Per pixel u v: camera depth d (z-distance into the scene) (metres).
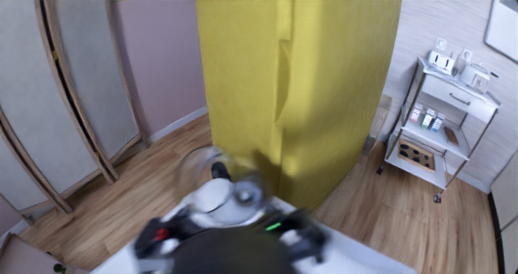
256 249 0.069
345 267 0.269
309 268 0.274
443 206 0.920
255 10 0.420
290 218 0.163
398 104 1.298
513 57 0.436
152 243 0.110
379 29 0.532
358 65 0.519
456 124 0.952
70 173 0.853
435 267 0.618
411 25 0.949
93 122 0.925
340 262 0.278
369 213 0.981
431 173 1.010
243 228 0.088
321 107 0.465
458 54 0.726
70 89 0.728
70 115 0.768
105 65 0.918
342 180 1.164
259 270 0.055
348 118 0.658
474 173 0.971
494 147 0.778
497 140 0.744
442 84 0.709
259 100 0.560
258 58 0.489
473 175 0.982
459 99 0.641
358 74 0.549
